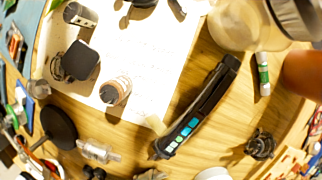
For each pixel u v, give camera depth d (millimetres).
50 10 103
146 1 96
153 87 128
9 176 107
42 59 128
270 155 100
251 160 151
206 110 103
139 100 133
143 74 126
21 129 175
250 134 139
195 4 106
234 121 135
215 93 99
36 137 170
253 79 121
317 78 58
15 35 100
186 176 161
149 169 151
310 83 68
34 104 145
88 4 110
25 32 116
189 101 131
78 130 151
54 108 135
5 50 125
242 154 148
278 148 146
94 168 170
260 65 108
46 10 111
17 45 106
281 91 122
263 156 111
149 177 136
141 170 161
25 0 102
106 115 141
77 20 86
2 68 126
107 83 93
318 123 128
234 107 130
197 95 114
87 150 125
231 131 138
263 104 128
